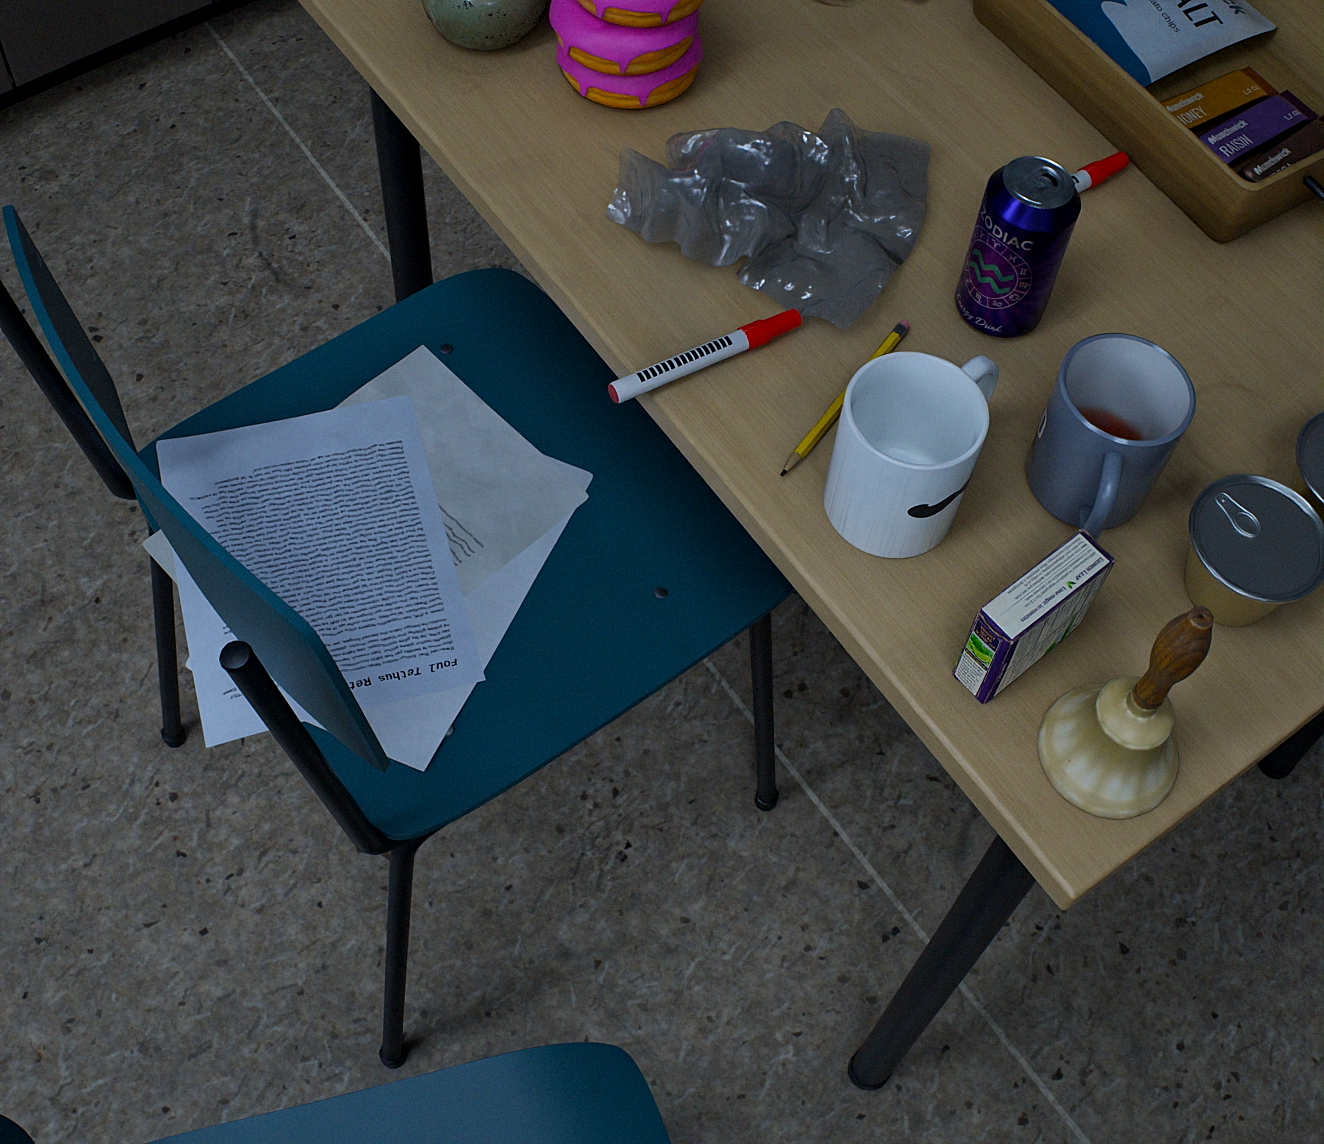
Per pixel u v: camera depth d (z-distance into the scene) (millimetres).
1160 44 1145
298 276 2001
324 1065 1495
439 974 1548
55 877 1578
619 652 1225
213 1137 1016
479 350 1372
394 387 1347
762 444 985
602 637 1233
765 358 1021
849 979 1563
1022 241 954
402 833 1131
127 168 2092
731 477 972
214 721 1183
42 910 1559
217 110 2155
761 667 1370
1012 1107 1500
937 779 1680
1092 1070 1521
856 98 1152
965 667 888
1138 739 830
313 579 1250
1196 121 1133
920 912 1602
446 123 1120
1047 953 1584
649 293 1045
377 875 1599
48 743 1655
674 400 1000
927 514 907
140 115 2146
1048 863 851
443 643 1227
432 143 1117
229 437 1309
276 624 874
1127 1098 1507
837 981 1562
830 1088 1505
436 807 1146
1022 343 1037
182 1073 1482
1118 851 855
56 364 1916
